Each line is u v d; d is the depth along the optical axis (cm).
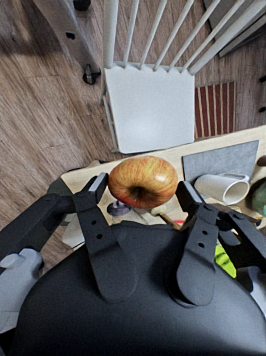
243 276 5.4
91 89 76.0
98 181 9.7
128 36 31.4
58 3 36.7
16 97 67.0
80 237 41.6
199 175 33.1
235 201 27.1
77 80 72.3
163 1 25.4
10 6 55.6
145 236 5.8
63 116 76.6
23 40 60.4
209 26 83.5
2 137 71.2
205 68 93.0
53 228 7.2
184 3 74.7
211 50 39.2
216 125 115.1
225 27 78.2
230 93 107.2
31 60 63.7
